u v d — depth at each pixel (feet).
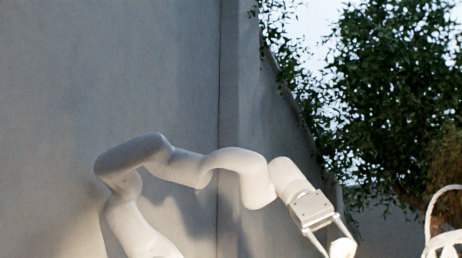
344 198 19.146
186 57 8.403
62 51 5.439
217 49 9.755
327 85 13.704
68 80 5.479
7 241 4.365
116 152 5.438
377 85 13.287
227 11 10.128
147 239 5.237
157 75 7.395
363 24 14.514
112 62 6.336
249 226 9.011
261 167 5.106
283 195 5.133
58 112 5.259
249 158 5.143
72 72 5.561
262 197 5.242
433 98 13.033
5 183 4.443
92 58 5.947
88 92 5.794
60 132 5.249
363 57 12.948
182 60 8.246
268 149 11.953
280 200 12.322
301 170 14.653
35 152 4.861
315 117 16.579
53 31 5.333
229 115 9.297
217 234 8.563
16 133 4.653
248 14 10.545
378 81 13.813
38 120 4.958
